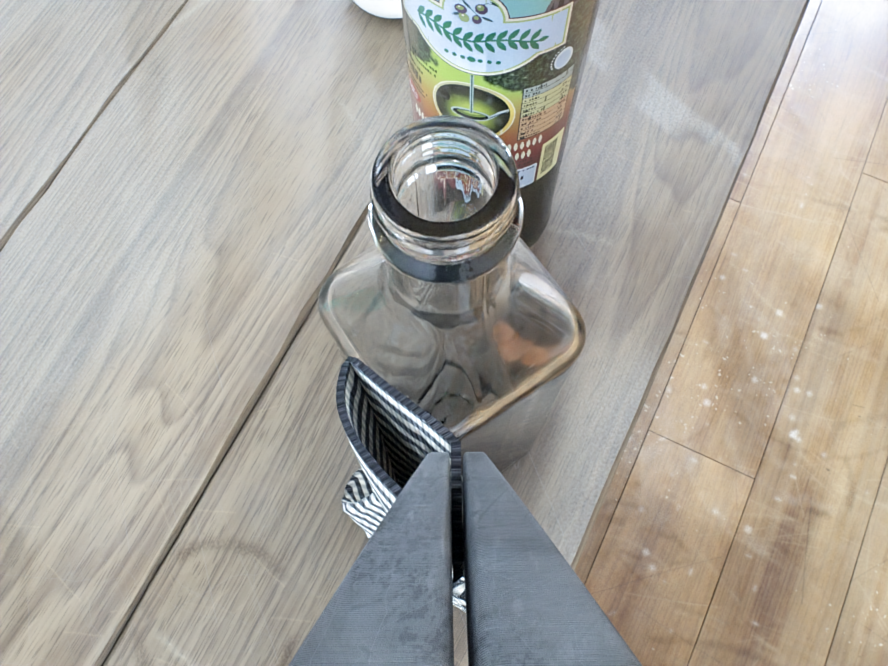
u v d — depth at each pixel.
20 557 0.344
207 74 0.436
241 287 0.388
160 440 0.361
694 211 0.393
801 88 1.360
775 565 1.078
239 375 0.371
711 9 0.439
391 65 0.433
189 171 0.413
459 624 0.328
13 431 0.365
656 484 1.124
